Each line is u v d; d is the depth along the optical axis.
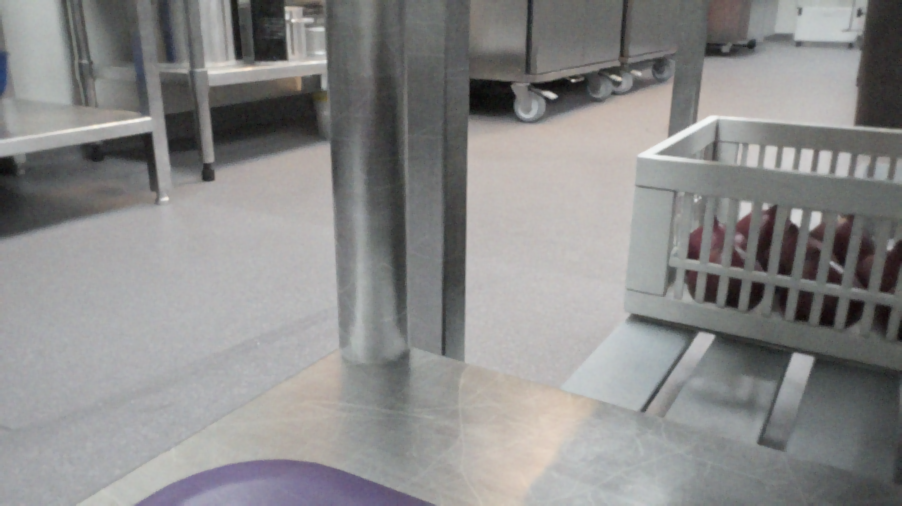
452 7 0.424
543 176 1.986
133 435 0.806
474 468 0.300
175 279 1.252
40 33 2.026
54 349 1.002
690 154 0.836
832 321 0.668
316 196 1.778
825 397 0.611
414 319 0.493
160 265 1.317
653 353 0.686
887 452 0.537
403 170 0.361
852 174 0.870
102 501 0.279
